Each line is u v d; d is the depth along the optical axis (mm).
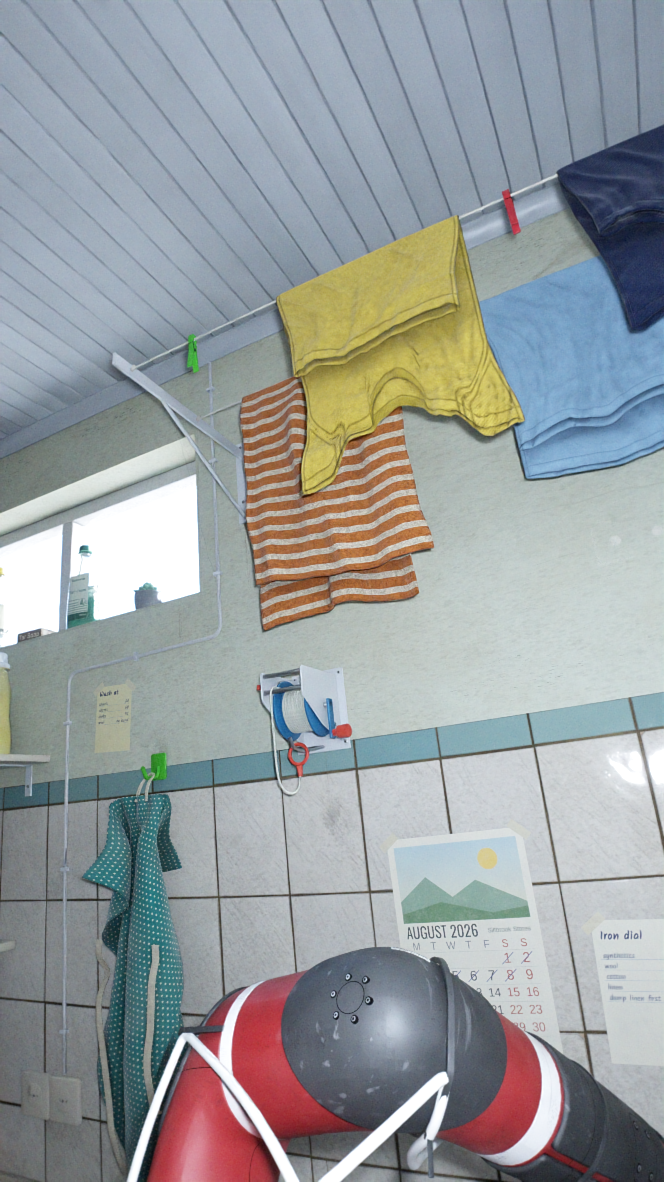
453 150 1113
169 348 1535
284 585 1101
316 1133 400
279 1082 396
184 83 962
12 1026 1314
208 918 1172
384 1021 369
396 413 1043
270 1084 400
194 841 1228
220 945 1150
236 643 1301
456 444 1192
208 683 1308
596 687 979
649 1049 826
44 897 1361
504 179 1179
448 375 834
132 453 1591
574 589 1031
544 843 955
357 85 989
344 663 1182
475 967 951
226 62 936
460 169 1151
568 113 1062
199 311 1429
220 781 1236
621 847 908
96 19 858
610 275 947
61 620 1697
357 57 948
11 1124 1252
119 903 1172
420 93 1010
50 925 1334
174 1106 427
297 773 1168
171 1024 1061
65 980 1275
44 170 1067
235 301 1412
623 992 858
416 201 1210
